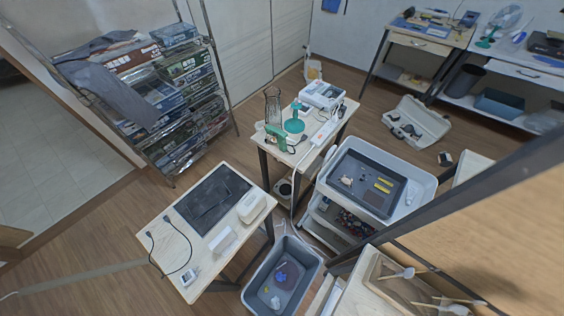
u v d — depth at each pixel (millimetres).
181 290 510
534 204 233
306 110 917
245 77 1956
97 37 905
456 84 1679
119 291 1096
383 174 784
